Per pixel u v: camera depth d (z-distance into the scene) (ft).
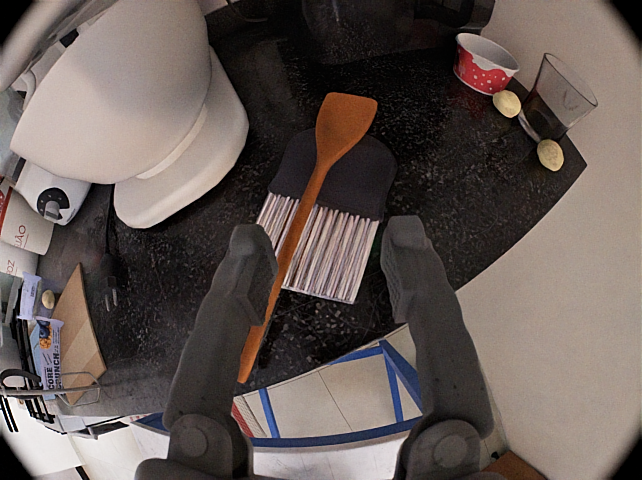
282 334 0.521
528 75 0.610
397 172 0.599
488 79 0.577
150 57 0.257
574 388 0.755
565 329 0.932
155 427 0.756
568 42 0.262
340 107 0.594
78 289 0.645
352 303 0.500
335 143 0.552
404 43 0.615
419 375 0.209
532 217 0.507
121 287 0.621
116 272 0.616
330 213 0.557
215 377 0.190
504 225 0.517
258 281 0.308
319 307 0.529
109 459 2.498
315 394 3.010
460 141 0.604
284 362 0.501
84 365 0.538
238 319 0.262
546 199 0.512
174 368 0.522
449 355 0.182
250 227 0.336
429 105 0.657
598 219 0.552
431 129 0.627
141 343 0.554
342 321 0.513
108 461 2.458
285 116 0.709
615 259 0.462
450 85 0.681
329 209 0.561
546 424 1.055
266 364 0.504
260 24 1.040
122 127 0.314
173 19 0.244
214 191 0.660
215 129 0.610
